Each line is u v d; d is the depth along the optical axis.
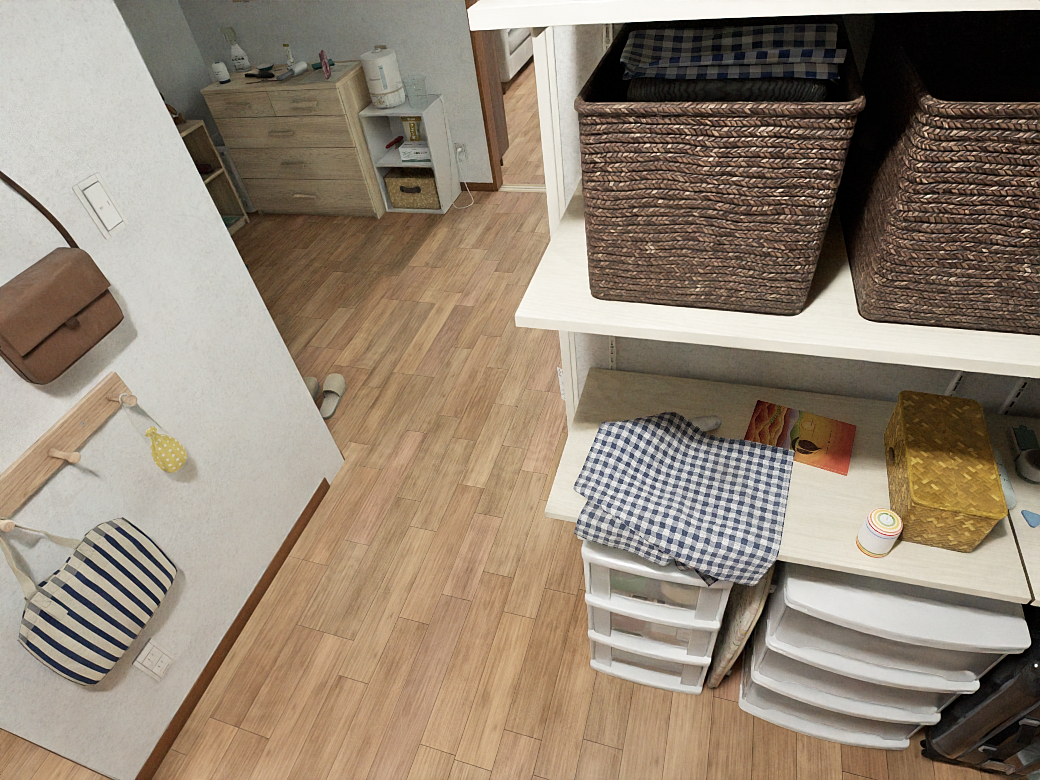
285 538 2.019
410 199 3.726
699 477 1.133
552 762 1.501
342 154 3.469
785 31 0.666
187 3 3.536
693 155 0.628
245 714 1.671
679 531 1.043
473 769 1.510
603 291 0.791
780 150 0.597
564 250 0.903
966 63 0.778
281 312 3.129
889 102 0.661
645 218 0.695
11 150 1.087
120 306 1.344
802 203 0.628
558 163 1.072
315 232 3.737
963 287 0.644
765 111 0.572
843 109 0.551
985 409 1.176
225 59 3.732
